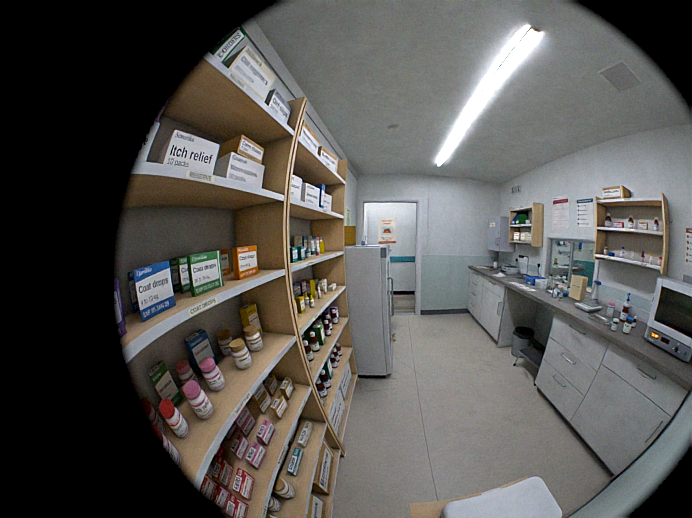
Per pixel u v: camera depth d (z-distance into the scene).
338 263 1.477
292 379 0.712
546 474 0.642
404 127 1.542
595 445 0.620
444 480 0.761
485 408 1.423
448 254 3.445
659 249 0.705
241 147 0.324
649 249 0.810
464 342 2.624
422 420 1.316
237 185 0.306
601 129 0.862
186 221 0.260
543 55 0.409
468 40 0.450
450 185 3.206
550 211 2.085
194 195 0.215
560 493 0.434
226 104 0.163
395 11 0.236
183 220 0.245
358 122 1.368
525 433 1.073
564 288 1.901
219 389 0.260
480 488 0.669
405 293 4.842
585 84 0.481
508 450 0.948
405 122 1.447
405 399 1.556
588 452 0.664
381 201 3.121
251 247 0.479
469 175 3.040
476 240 3.465
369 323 1.676
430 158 2.380
